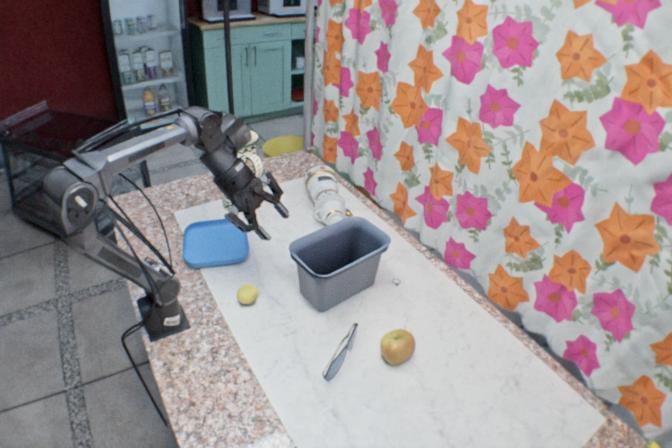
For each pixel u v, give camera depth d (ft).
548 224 2.550
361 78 3.818
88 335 5.232
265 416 2.263
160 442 4.132
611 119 1.952
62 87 9.488
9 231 6.925
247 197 2.641
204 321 2.816
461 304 3.099
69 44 9.016
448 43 2.831
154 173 8.998
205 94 10.404
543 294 2.685
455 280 3.322
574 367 3.627
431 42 2.936
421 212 3.701
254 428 2.193
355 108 4.056
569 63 2.040
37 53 8.633
